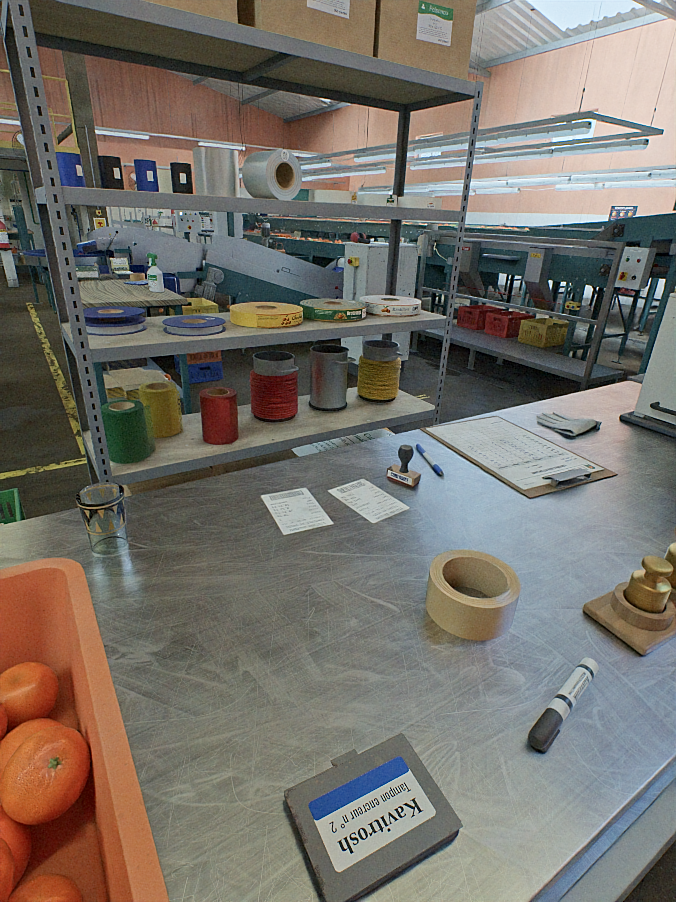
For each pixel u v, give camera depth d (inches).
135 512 30.19
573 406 51.42
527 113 425.41
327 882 13.32
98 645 15.00
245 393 159.23
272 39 55.47
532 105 420.24
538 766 16.96
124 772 11.65
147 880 9.79
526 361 173.52
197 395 155.68
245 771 16.42
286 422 83.56
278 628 22.16
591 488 35.30
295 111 691.48
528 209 442.37
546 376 191.39
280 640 21.54
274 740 17.42
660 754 17.52
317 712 18.48
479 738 17.79
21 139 310.83
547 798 16.02
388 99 82.20
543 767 16.93
